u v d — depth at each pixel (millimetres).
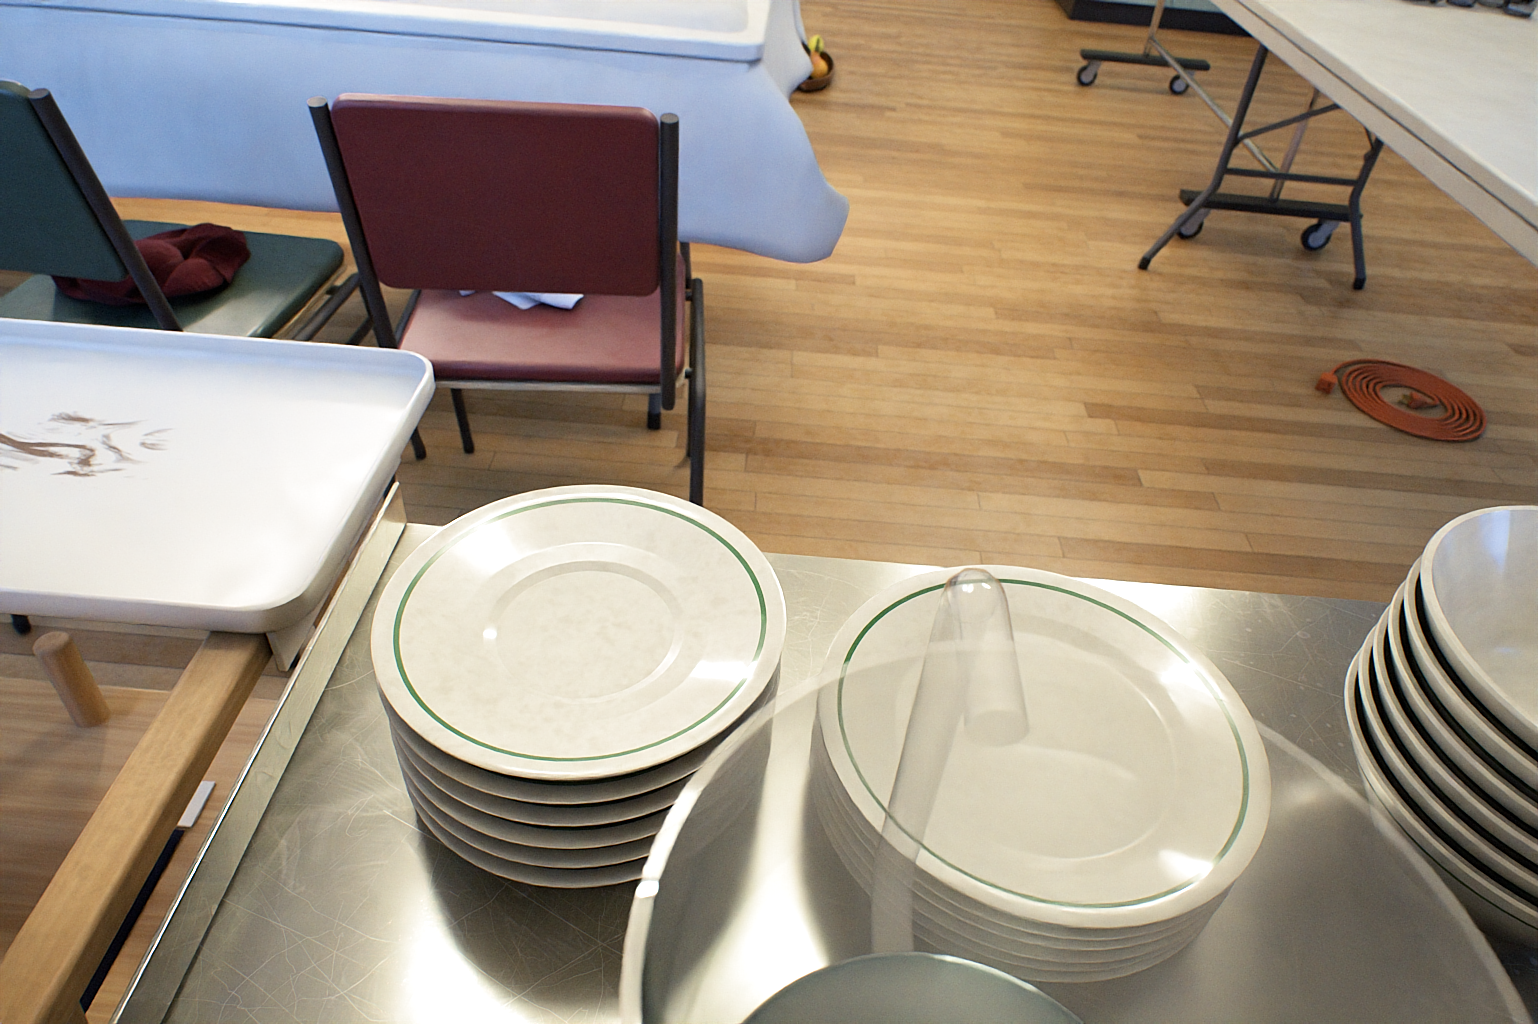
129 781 472
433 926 350
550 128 963
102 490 622
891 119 3489
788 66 1898
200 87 1486
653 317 1391
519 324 1351
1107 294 2562
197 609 531
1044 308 2477
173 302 1334
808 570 505
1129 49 4471
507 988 335
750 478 1867
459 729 319
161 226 1501
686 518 406
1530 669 383
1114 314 2480
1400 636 362
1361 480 2005
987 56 4204
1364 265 2655
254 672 543
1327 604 513
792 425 2010
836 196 1560
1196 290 2619
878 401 2099
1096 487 1923
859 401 2094
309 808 382
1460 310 2648
